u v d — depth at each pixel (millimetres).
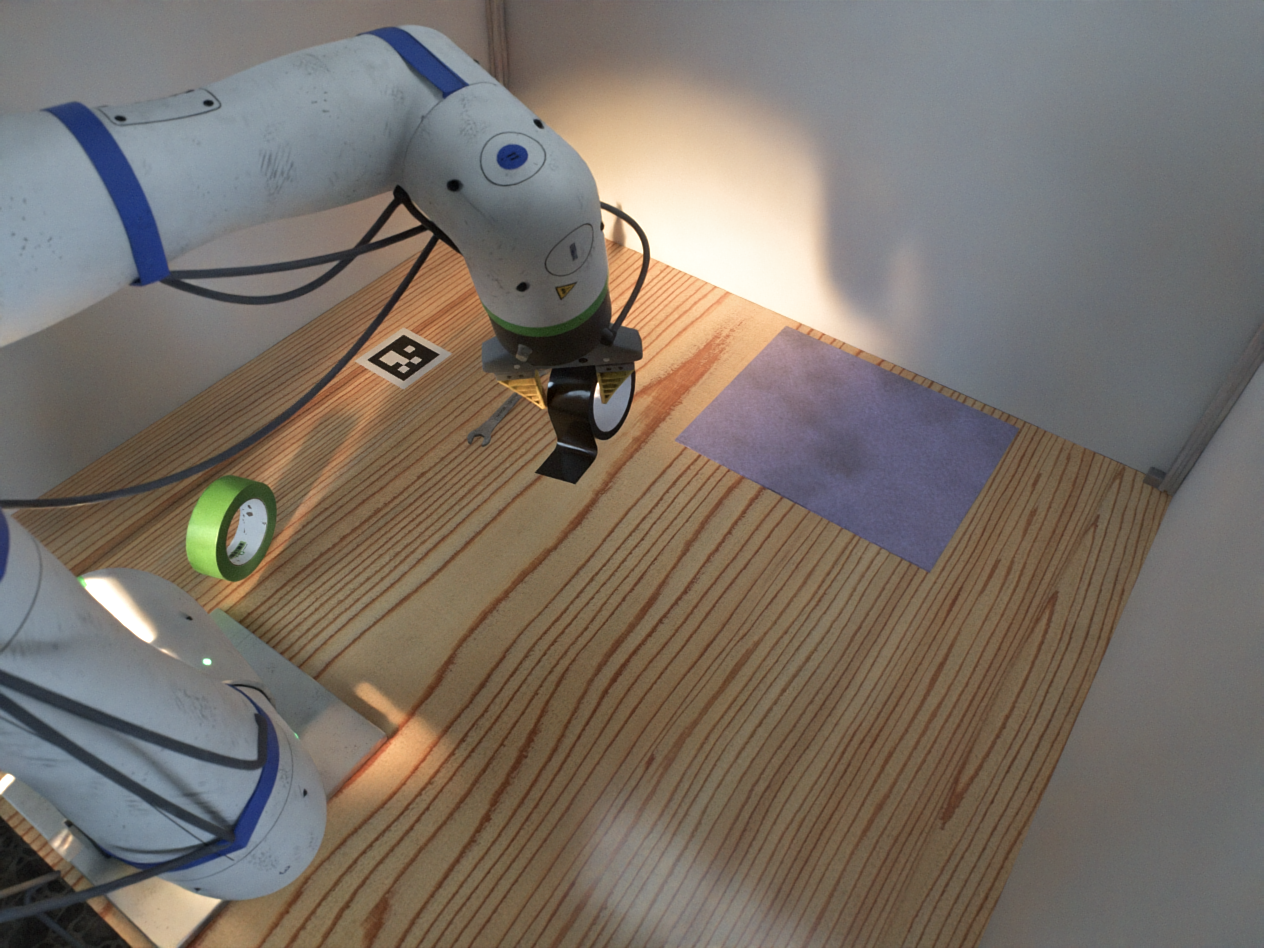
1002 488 1260
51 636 466
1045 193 1143
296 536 1164
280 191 627
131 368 1219
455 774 967
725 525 1200
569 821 938
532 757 982
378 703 1017
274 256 1328
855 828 944
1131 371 1212
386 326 1440
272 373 1360
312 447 1266
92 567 1123
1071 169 1110
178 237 594
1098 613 1129
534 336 739
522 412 1325
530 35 1455
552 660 1060
